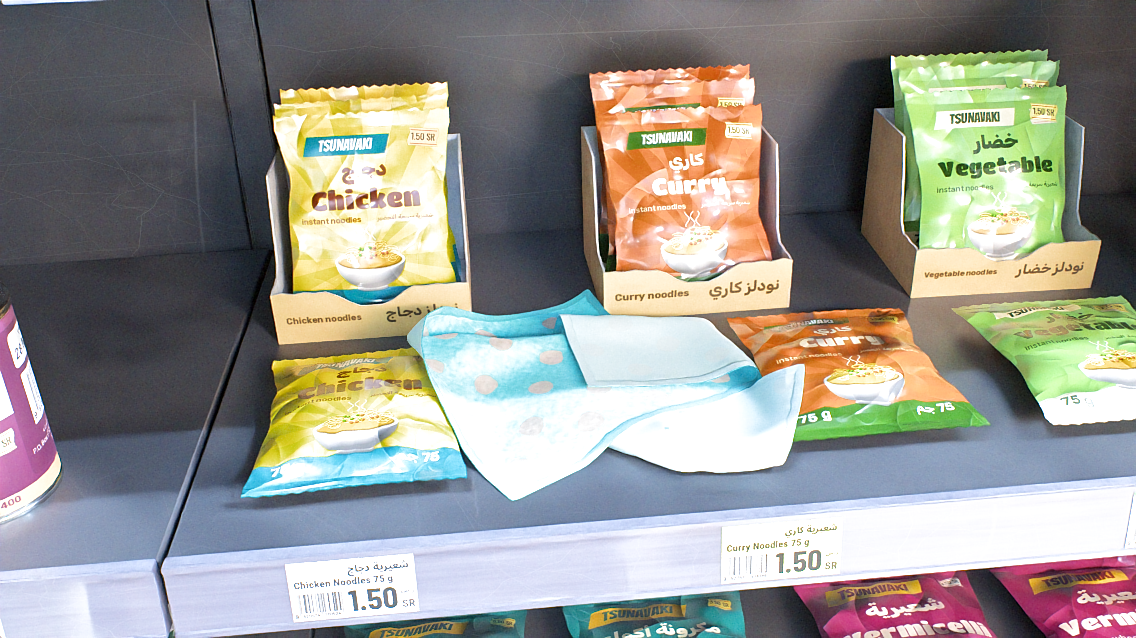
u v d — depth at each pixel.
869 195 0.819
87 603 0.522
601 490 0.565
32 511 0.562
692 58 0.813
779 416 0.596
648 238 0.724
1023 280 0.744
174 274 0.811
